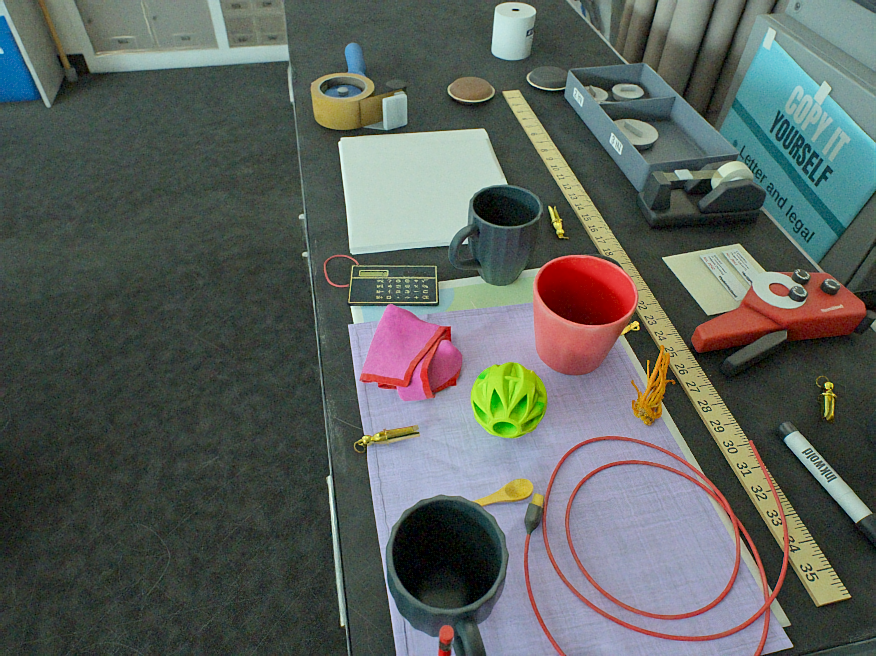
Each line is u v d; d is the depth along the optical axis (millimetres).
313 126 1035
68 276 2092
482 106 1096
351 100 995
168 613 1362
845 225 1210
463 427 631
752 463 606
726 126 1516
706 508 576
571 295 701
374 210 865
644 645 493
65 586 1397
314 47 1248
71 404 1736
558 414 644
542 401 589
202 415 1720
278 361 1859
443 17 1369
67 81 3045
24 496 1544
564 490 585
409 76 1169
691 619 507
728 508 570
